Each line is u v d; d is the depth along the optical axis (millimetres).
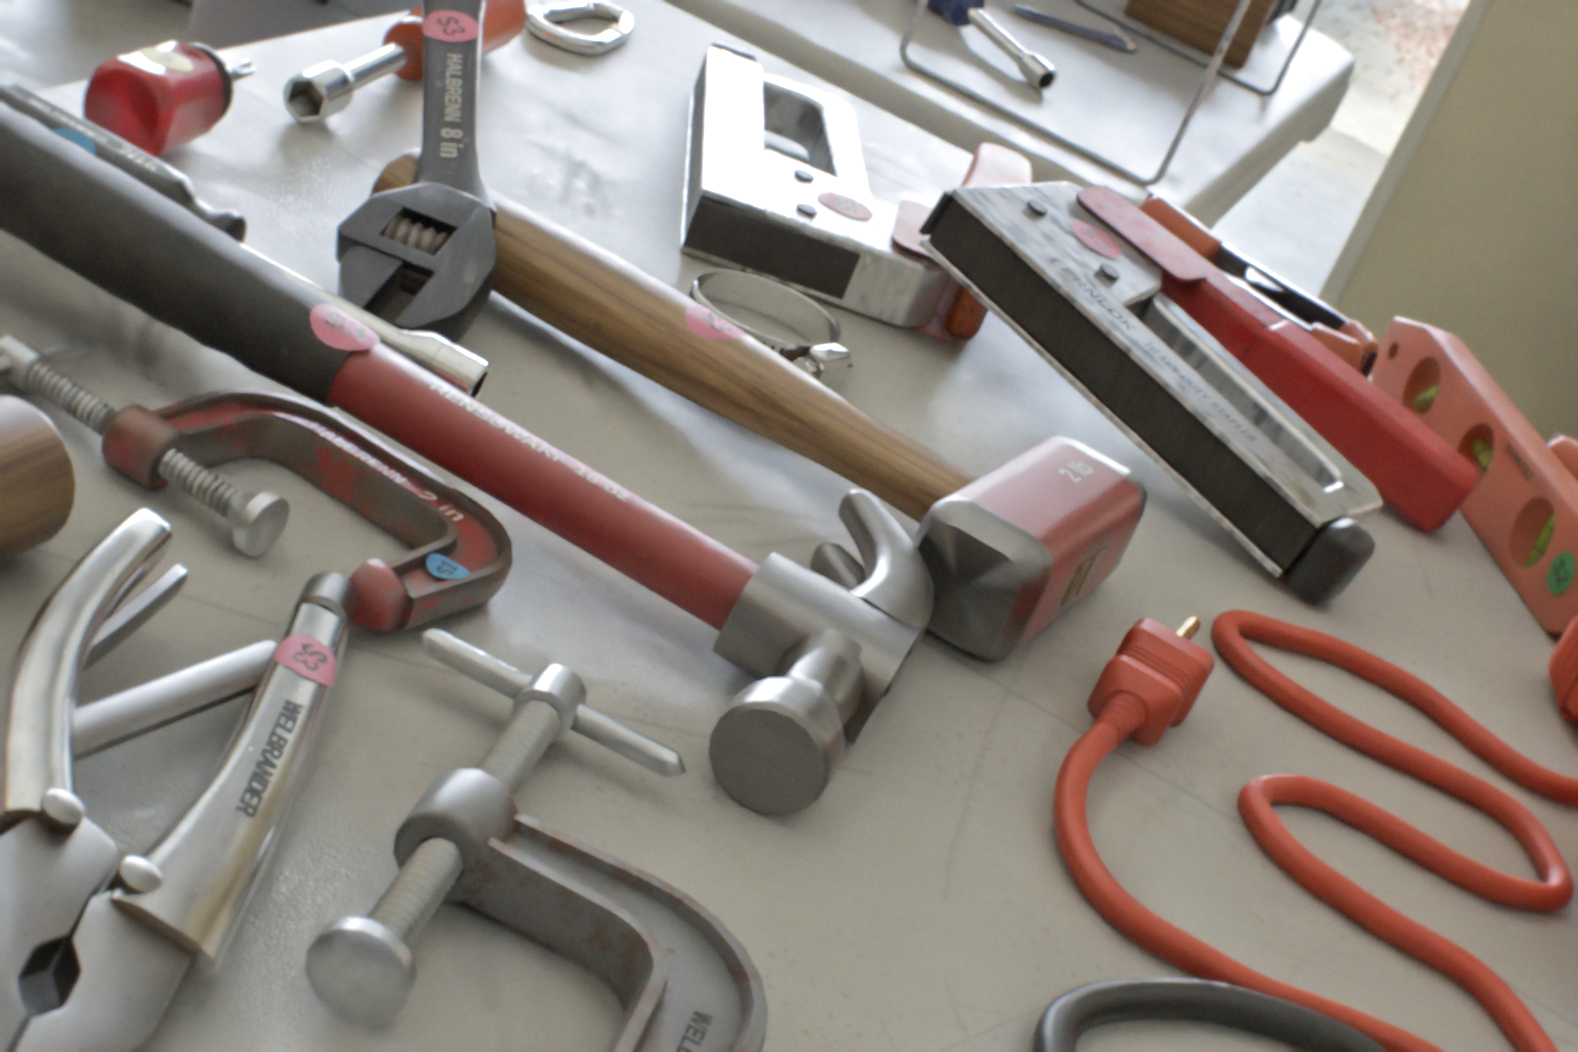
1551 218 2040
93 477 539
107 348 596
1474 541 878
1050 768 596
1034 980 510
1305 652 719
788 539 653
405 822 447
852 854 526
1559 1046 571
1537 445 875
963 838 550
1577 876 659
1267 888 585
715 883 496
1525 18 1994
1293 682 680
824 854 522
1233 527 764
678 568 567
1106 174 1140
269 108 788
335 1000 411
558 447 647
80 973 373
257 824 426
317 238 708
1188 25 1512
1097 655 665
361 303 649
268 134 767
